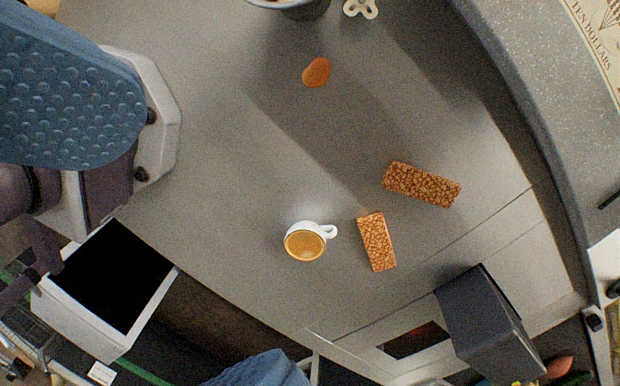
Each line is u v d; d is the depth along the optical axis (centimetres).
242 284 52.8
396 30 27.4
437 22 26.2
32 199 20.6
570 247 40.1
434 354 61.3
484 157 34.0
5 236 204.2
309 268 48.3
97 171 26.2
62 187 22.7
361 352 62.6
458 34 26.5
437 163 35.4
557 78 14.6
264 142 36.6
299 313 55.9
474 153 33.9
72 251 88.2
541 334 55.3
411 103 31.7
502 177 35.1
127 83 5.7
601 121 15.4
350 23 27.6
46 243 29.2
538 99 15.7
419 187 36.2
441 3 25.0
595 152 16.7
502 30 13.8
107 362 100.5
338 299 52.1
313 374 138.1
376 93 31.7
